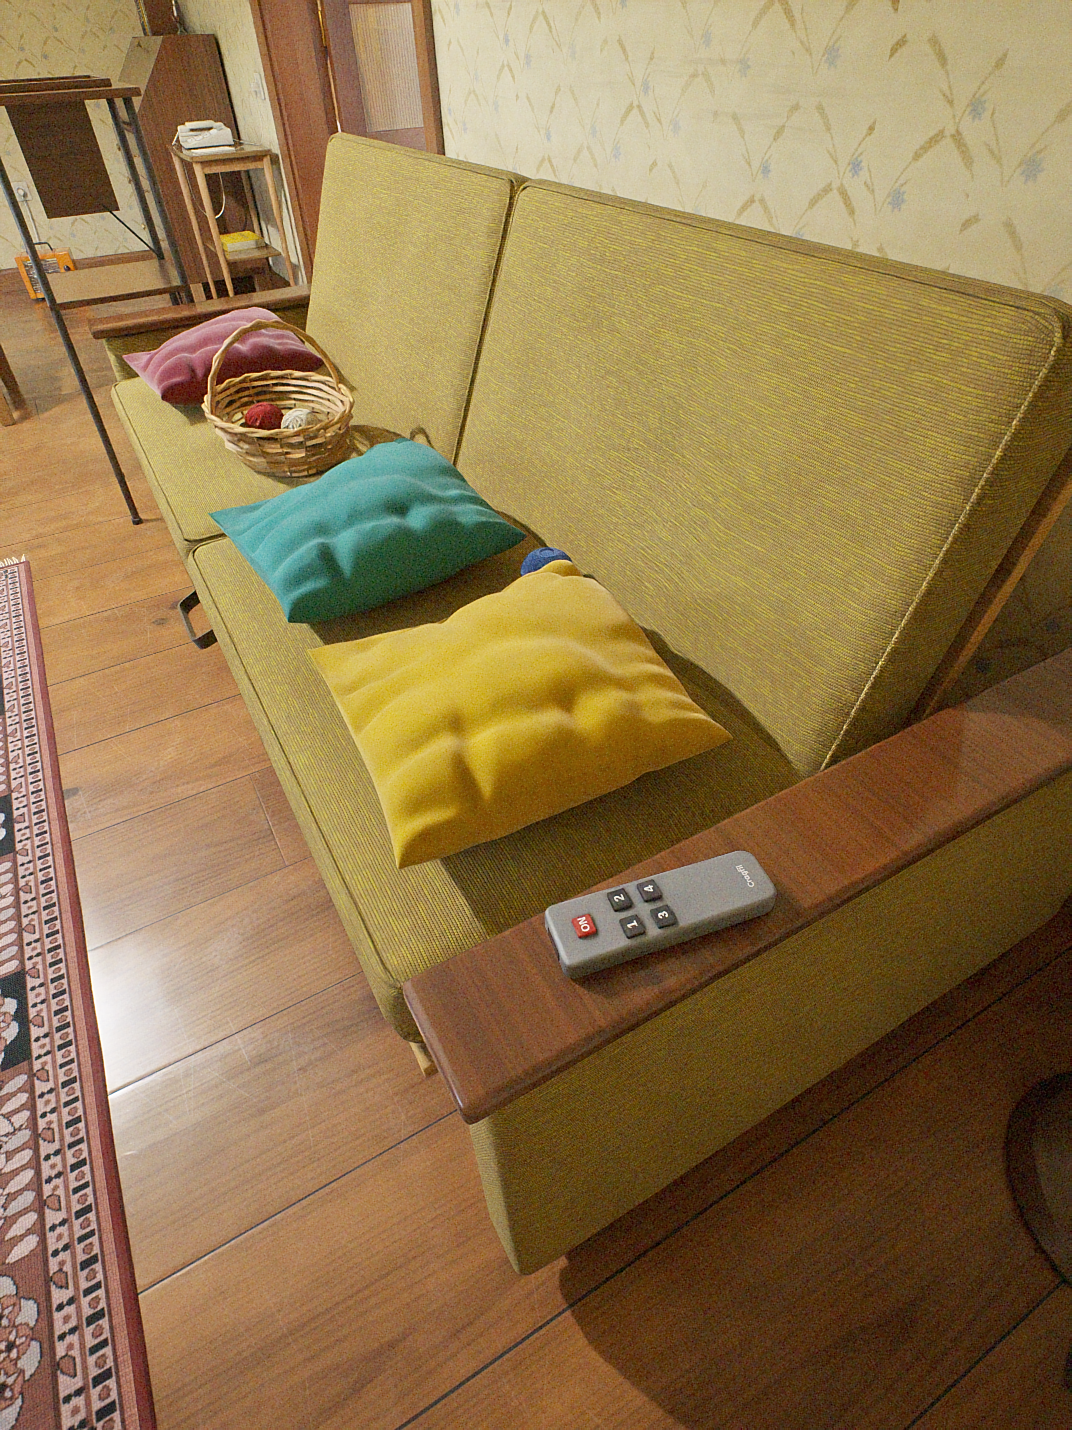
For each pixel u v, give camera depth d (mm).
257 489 1378
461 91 1927
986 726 737
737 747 859
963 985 1126
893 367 710
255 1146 994
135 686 1704
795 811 667
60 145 2001
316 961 1188
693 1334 839
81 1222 931
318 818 817
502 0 1663
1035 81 882
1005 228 962
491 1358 829
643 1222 918
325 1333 849
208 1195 954
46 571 2083
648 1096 676
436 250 1395
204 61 3543
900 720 821
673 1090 702
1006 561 766
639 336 973
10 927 1244
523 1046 522
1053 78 866
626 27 1386
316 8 2974
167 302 4127
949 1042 1065
